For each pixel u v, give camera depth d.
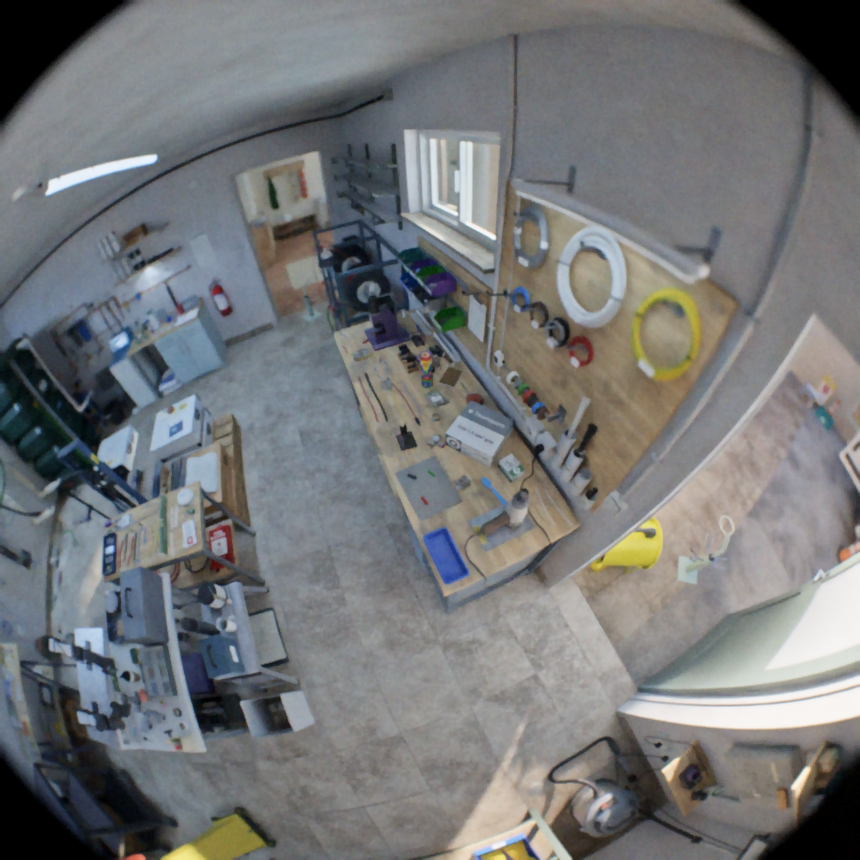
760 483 2.196
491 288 1.355
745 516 2.029
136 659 0.963
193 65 0.264
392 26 0.388
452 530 1.290
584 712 1.402
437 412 1.659
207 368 3.272
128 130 0.437
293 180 5.309
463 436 1.450
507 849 0.728
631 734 1.189
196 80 0.370
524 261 0.984
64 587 1.677
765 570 1.695
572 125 0.554
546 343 1.128
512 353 1.381
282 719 1.394
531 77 0.530
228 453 2.398
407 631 1.812
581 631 1.732
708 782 0.476
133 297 2.480
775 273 0.308
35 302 1.579
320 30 0.337
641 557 1.686
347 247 2.776
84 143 0.270
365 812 1.042
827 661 0.292
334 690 1.572
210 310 3.230
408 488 1.405
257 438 2.753
